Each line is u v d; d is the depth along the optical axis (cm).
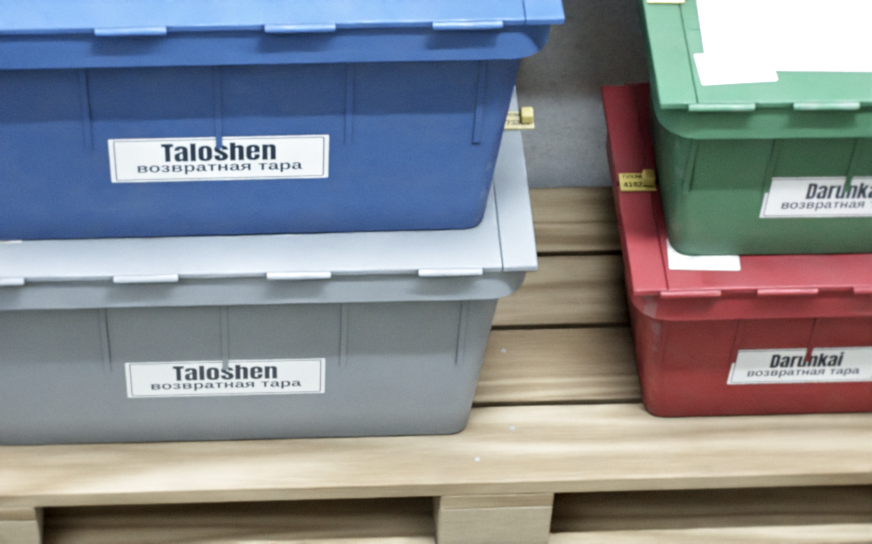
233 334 247.7
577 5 271.5
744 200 241.7
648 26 233.6
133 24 213.3
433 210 238.7
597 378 270.2
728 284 246.2
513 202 244.1
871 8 236.3
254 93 223.8
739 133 230.7
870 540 272.4
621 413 267.1
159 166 230.8
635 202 253.1
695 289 245.7
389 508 272.8
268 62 217.8
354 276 238.7
